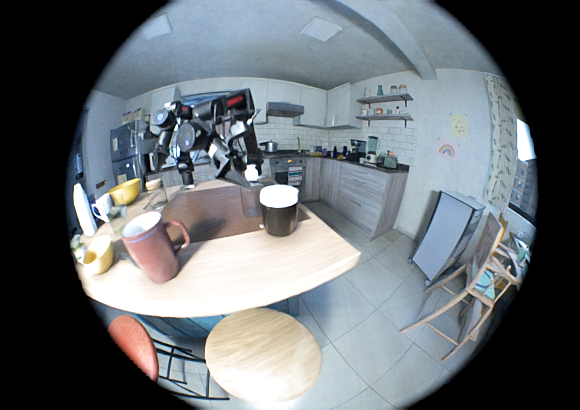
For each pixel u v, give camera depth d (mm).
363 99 1642
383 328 572
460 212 595
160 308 81
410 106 1205
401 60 833
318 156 2241
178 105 306
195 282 142
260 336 232
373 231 1512
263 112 1842
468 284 261
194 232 252
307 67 1523
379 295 857
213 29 437
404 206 1618
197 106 231
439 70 596
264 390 80
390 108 1485
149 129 1066
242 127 268
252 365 145
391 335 498
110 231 134
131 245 77
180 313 99
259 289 157
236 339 208
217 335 201
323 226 315
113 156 593
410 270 1037
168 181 1318
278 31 703
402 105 1303
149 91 886
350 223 1971
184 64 795
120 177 761
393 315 649
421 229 1384
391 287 906
